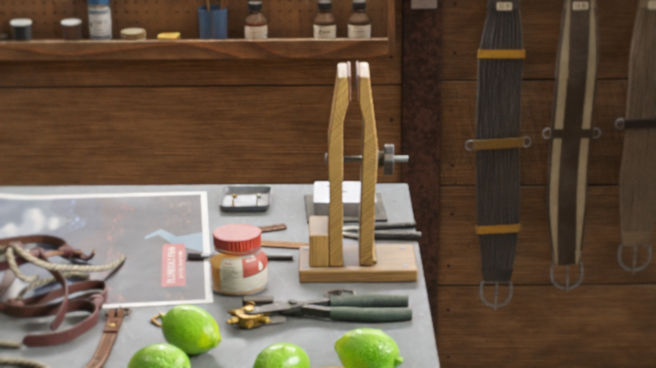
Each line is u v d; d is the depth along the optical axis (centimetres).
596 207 351.7
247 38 328.2
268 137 345.6
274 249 203.5
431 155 345.9
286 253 201.9
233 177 349.2
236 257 189.8
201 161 347.9
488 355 365.6
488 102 335.3
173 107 343.3
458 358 365.9
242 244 184.5
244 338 173.8
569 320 362.1
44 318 180.2
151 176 349.3
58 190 230.5
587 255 356.1
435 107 341.7
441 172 348.8
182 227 212.5
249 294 187.2
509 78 333.5
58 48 326.4
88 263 198.4
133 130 345.2
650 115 337.0
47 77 340.6
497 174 341.9
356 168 348.5
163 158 347.7
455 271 357.6
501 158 340.9
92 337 174.4
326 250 190.2
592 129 337.9
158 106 343.2
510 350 365.1
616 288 359.1
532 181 349.5
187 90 341.8
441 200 351.2
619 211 352.1
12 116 344.0
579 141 338.7
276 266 197.0
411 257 194.6
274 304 178.6
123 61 339.2
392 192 228.1
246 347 171.2
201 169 348.6
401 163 346.8
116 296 186.7
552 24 336.1
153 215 217.9
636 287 359.0
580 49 330.4
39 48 326.4
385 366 159.6
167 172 348.9
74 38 328.1
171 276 193.4
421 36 335.8
